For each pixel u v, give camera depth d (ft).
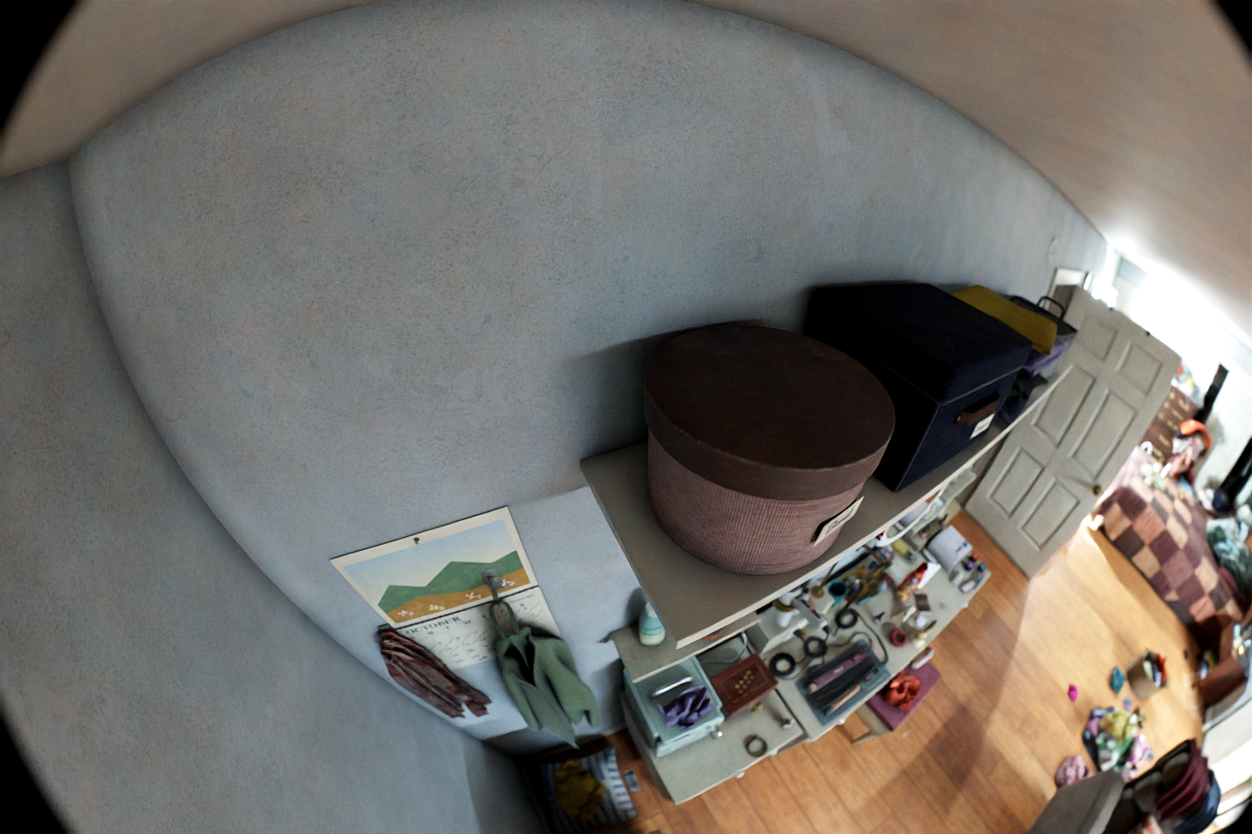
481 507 1.834
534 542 2.133
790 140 1.428
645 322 1.669
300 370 1.115
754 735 3.642
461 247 1.184
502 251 1.255
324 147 0.792
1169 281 5.289
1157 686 3.041
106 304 0.529
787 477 1.101
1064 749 3.645
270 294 0.932
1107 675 4.416
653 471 1.547
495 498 1.842
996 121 1.460
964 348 1.472
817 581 4.748
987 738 4.535
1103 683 4.321
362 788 1.320
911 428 1.582
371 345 1.210
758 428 1.216
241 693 0.889
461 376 1.440
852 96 1.386
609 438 1.946
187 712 0.555
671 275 1.592
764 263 1.752
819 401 1.337
